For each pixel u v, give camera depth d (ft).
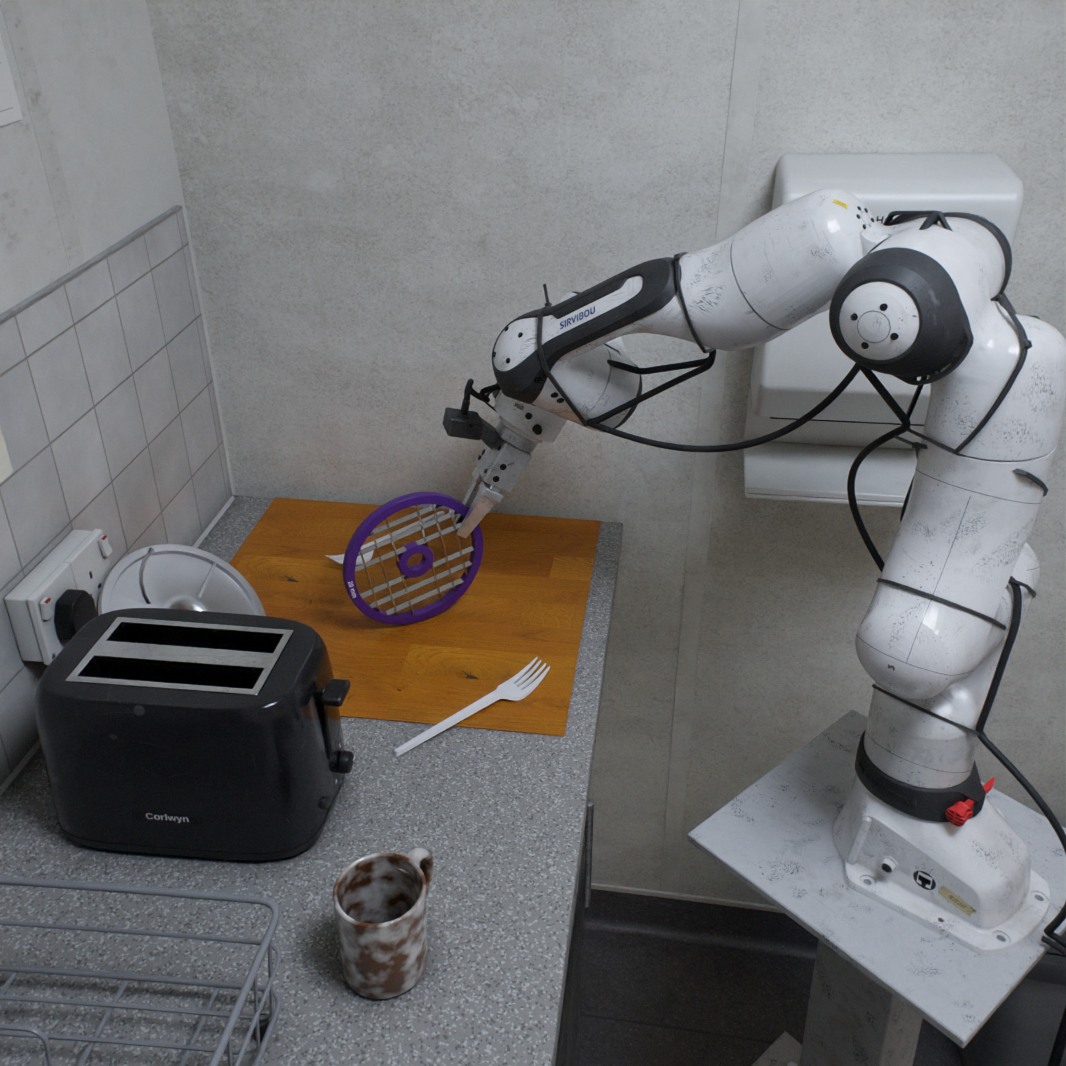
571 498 5.643
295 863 3.708
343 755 3.904
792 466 5.077
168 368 5.000
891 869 4.097
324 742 3.732
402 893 3.385
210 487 5.522
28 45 3.960
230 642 3.783
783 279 3.453
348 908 3.332
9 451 3.896
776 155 4.689
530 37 4.593
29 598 3.905
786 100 4.582
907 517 3.593
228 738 3.444
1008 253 3.430
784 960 6.969
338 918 3.171
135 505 4.783
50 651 4.023
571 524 5.574
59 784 3.653
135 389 4.719
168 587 4.492
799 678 6.017
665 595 5.865
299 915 3.532
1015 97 4.484
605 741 6.433
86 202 4.344
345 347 5.391
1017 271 4.803
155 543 4.988
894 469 5.049
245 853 3.675
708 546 5.677
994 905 3.944
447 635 4.768
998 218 4.229
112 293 4.497
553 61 4.624
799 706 6.112
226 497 5.724
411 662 4.607
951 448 3.347
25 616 3.949
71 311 4.218
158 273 4.863
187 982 3.252
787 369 4.620
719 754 6.363
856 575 5.646
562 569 5.217
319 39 4.713
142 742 3.488
